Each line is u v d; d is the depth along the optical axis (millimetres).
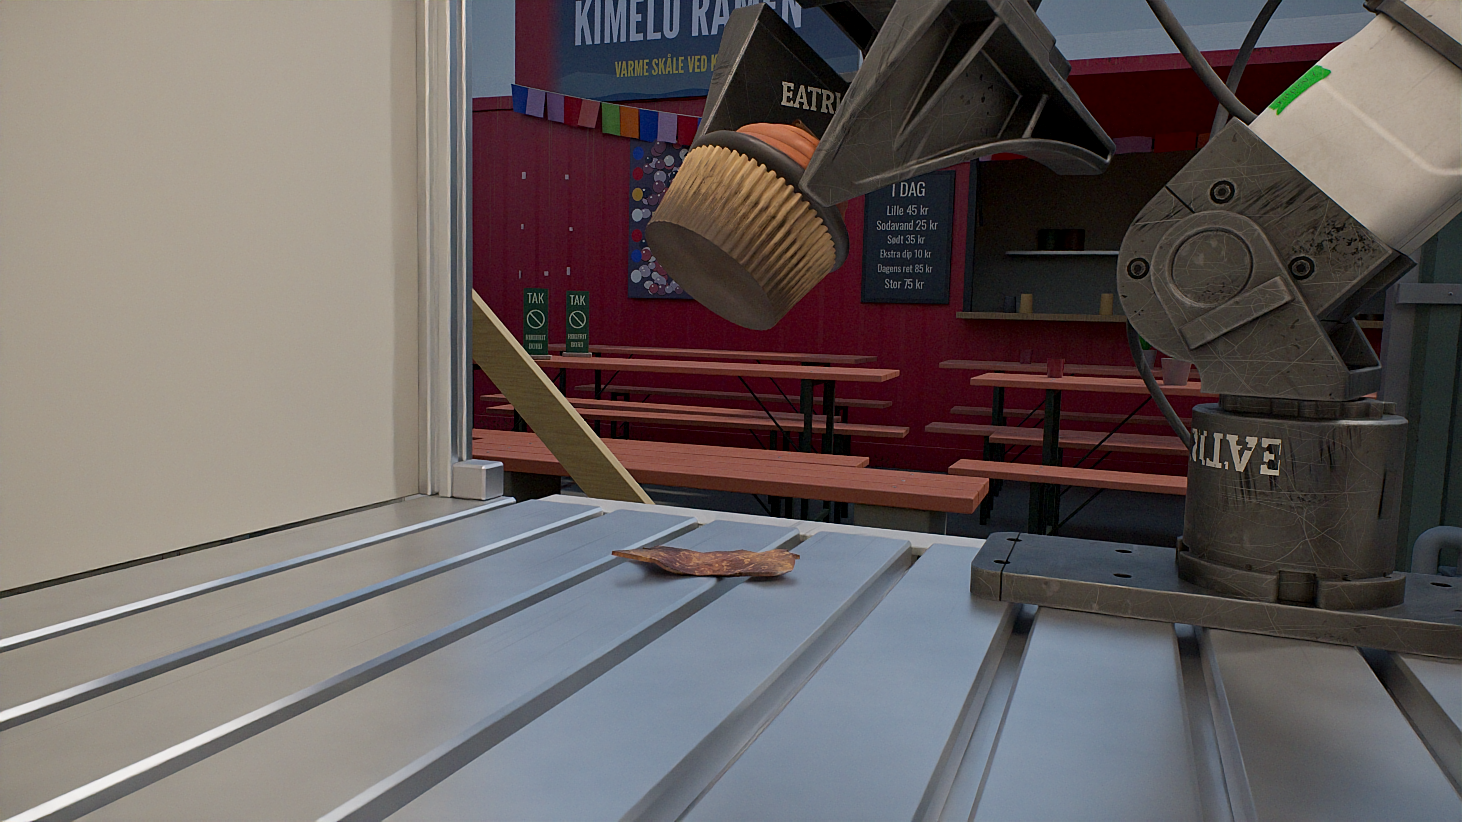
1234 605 317
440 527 438
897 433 4685
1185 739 234
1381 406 316
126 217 356
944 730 235
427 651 292
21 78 321
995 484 5463
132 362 362
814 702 250
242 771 206
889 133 316
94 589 332
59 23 331
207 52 383
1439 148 285
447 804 194
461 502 496
